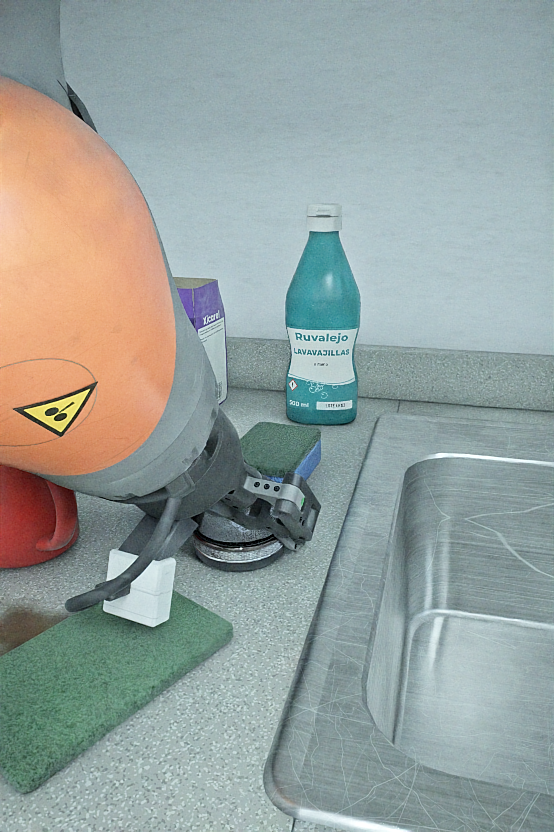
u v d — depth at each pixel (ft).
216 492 1.219
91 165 0.696
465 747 1.725
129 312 0.741
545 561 2.104
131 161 2.570
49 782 1.002
